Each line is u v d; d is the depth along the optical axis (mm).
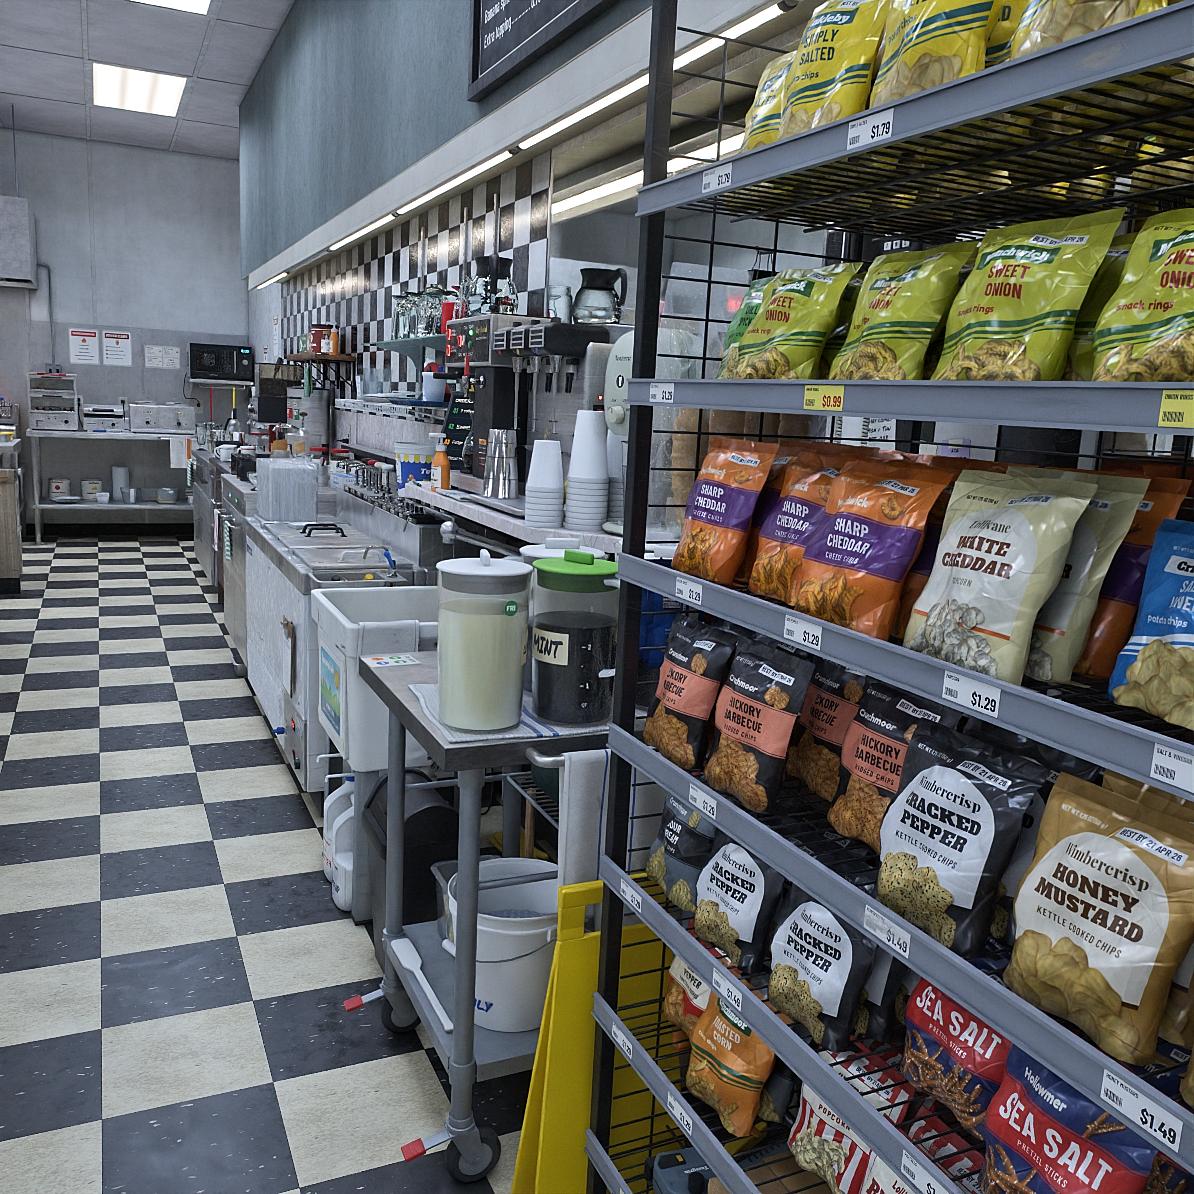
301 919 2718
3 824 3192
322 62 4638
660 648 1498
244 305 9224
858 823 1164
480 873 2025
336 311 5865
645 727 1472
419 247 4334
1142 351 747
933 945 916
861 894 1006
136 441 9059
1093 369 792
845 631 1010
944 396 886
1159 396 706
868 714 1171
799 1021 1173
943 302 987
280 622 3362
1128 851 810
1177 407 695
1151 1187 904
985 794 940
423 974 2057
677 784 1326
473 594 1749
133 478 9104
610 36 2088
